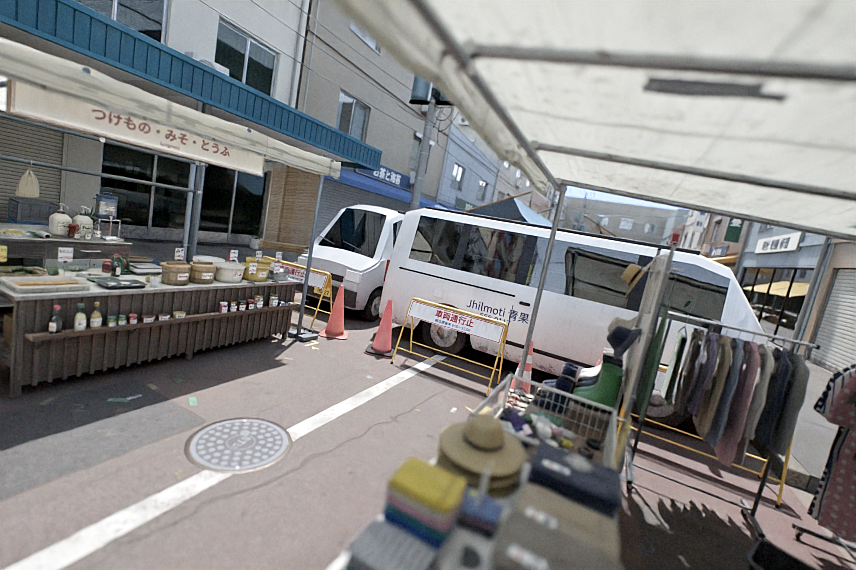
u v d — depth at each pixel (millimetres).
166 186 5272
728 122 1344
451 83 1496
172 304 3460
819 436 4585
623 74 1247
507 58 1283
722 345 2774
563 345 4590
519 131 1993
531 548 1064
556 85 1444
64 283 2846
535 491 1406
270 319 4519
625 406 2385
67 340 2826
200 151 3259
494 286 4943
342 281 6040
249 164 3691
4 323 2842
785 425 2528
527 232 4909
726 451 2712
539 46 1249
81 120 2540
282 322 4679
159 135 2961
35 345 2672
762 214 2597
